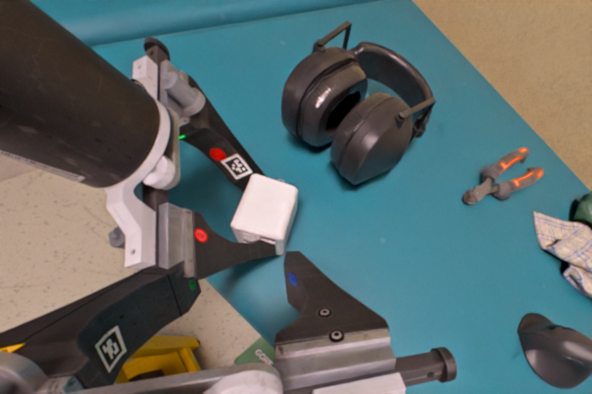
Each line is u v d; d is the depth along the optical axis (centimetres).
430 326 26.8
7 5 7.0
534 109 52.5
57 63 7.9
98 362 8.0
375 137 21.8
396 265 27.7
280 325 21.6
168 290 11.1
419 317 26.6
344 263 25.5
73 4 24.1
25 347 6.8
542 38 45.1
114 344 8.9
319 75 21.5
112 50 24.0
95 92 8.8
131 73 24.0
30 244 68.7
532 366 29.6
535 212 40.0
